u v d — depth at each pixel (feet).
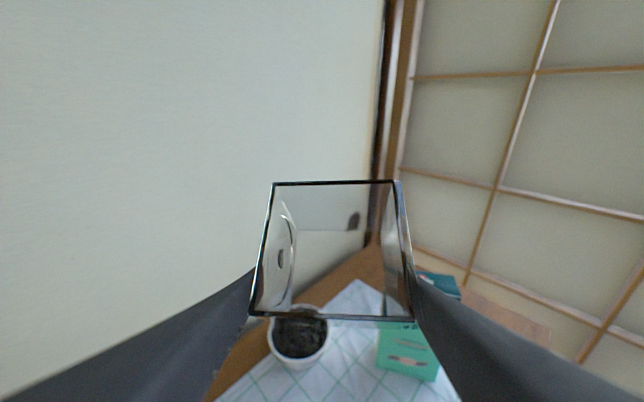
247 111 1.124
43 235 0.758
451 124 1.719
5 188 0.678
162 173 0.946
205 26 0.909
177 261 1.089
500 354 0.201
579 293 1.485
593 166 1.290
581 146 1.300
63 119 0.719
